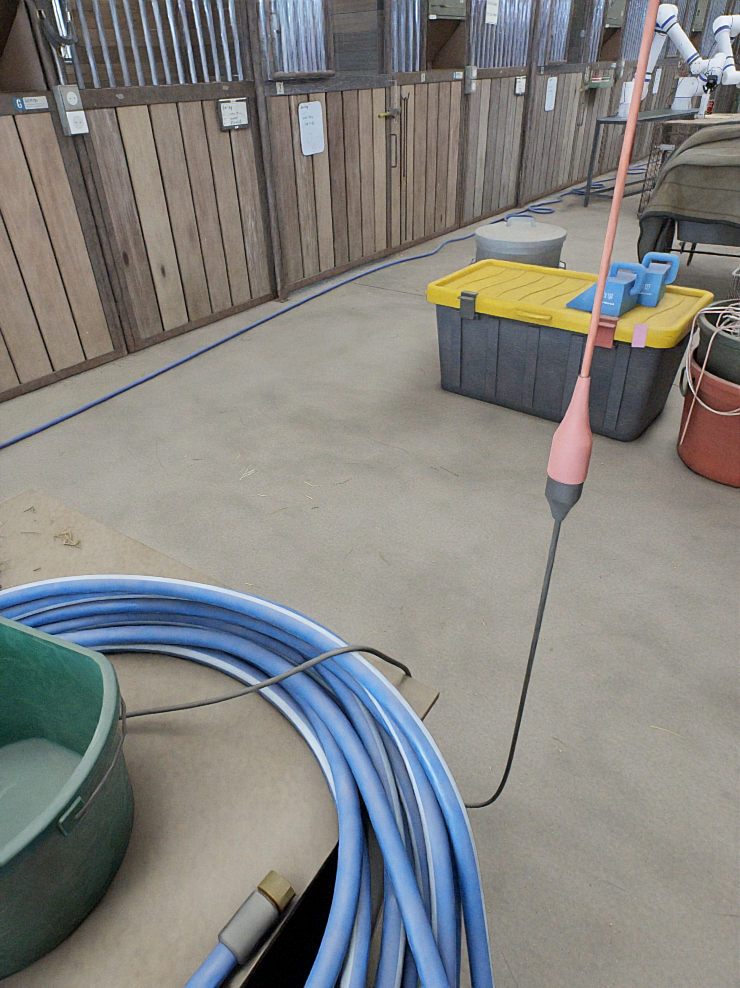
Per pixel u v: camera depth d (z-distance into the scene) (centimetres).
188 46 319.6
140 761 78.0
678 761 136.6
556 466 63.7
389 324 374.0
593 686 153.7
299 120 382.6
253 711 83.5
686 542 197.8
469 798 131.4
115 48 624.7
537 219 607.5
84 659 66.5
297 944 109.8
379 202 470.3
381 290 432.2
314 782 74.9
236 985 58.5
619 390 239.5
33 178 281.5
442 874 64.5
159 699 85.6
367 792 67.5
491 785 133.6
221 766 77.0
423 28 457.8
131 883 66.2
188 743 79.9
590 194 639.2
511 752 93.0
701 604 175.3
